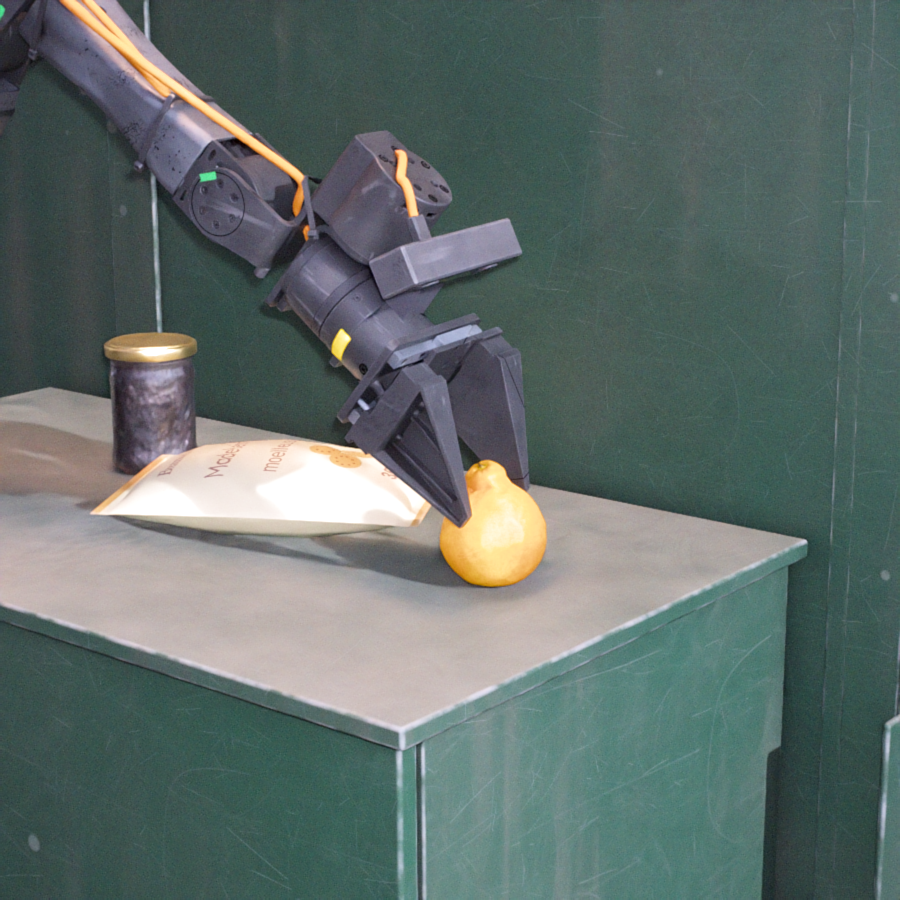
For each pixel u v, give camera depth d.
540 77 1.449
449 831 1.112
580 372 1.480
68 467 1.578
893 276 1.290
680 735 1.302
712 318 1.395
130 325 1.789
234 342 1.714
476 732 1.118
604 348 1.461
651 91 1.389
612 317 1.450
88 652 1.226
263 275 1.298
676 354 1.421
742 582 1.306
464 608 1.230
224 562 1.327
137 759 1.216
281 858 1.147
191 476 1.387
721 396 1.403
